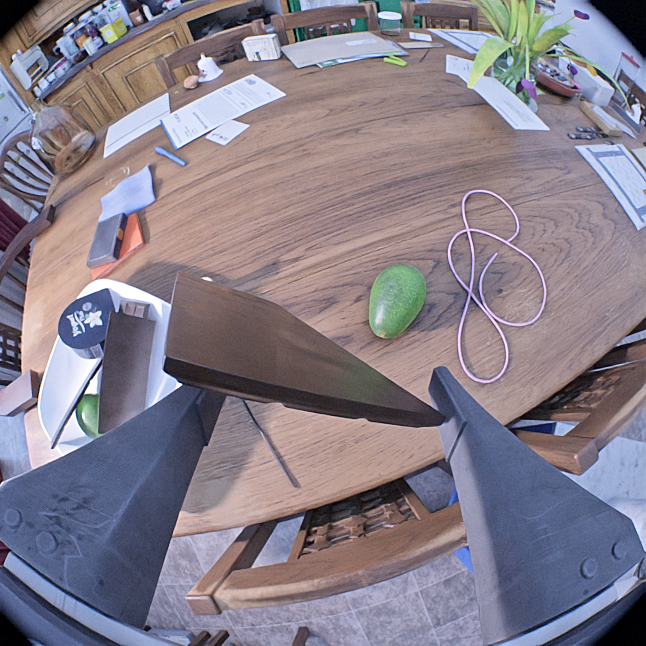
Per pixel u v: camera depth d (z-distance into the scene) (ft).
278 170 1.818
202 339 0.233
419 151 1.750
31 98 3.193
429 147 1.754
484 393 1.257
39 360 1.645
